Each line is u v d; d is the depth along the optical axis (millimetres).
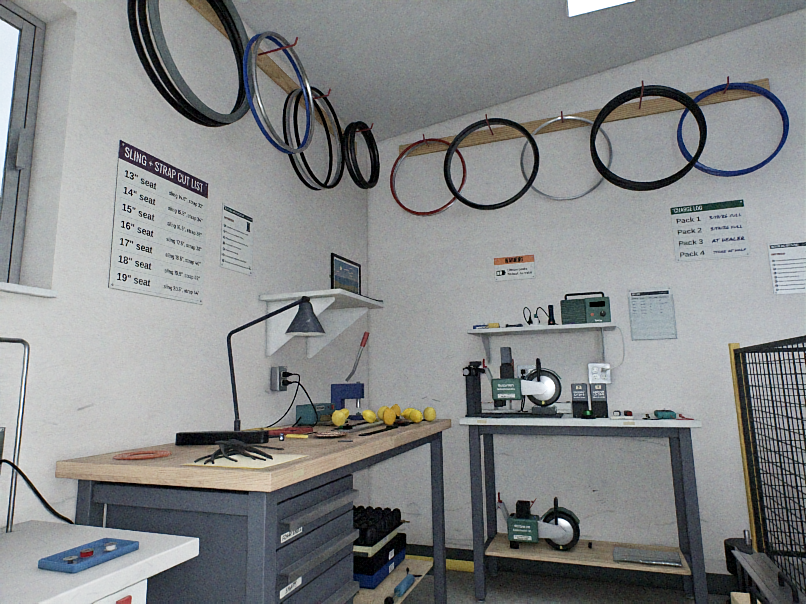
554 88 3292
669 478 2759
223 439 1739
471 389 2778
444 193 3450
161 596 1348
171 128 1934
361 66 2845
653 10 2715
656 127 3042
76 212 1547
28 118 1567
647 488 2788
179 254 1921
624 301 2964
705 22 2867
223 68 2248
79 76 1589
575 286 3070
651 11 2720
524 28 2719
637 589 2690
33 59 1595
